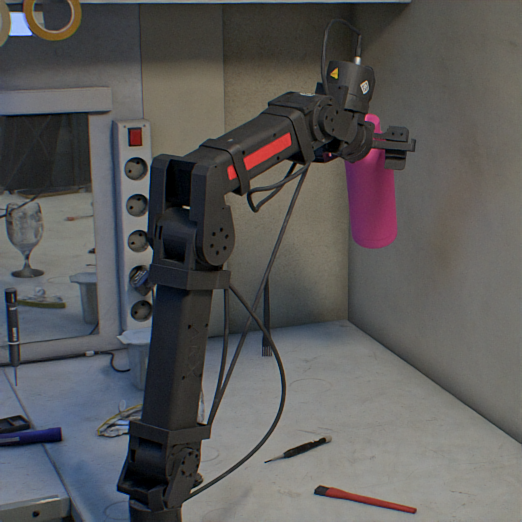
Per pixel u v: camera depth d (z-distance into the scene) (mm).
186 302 1423
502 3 1751
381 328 2239
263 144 1490
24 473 1685
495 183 1823
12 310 1926
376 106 2156
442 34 1917
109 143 2058
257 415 1904
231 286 1467
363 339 2259
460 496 1660
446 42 1908
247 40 2133
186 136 2116
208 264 1434
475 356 1935
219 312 2232
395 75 2077
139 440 1455
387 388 2029
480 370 1926
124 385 2005
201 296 1440
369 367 2120
